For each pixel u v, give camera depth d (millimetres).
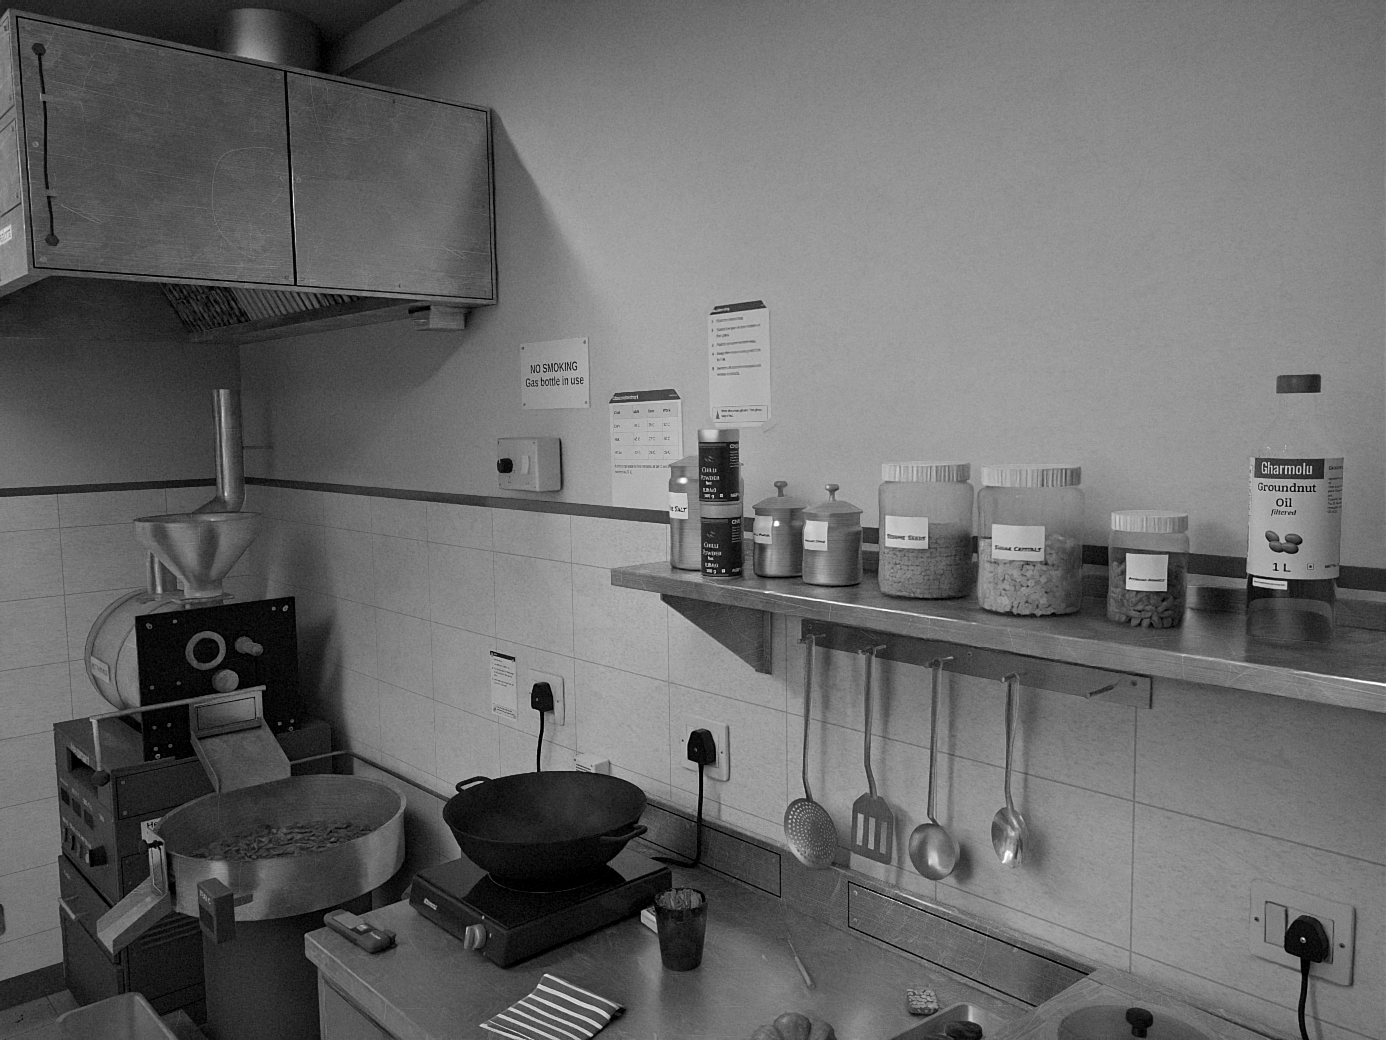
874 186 1630
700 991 1558
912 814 1656
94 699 3306
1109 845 1423
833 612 1401
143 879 2723
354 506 2989
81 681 3279
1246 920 1301
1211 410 1293
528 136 2271
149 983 2748
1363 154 1158
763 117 1783
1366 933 1206
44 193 1795
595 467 2186
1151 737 1370
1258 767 1277
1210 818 1323
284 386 3294
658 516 2044
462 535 2576
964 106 1507
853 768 1736
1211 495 1300
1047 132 1420
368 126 2168
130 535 3347
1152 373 1342
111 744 2871
